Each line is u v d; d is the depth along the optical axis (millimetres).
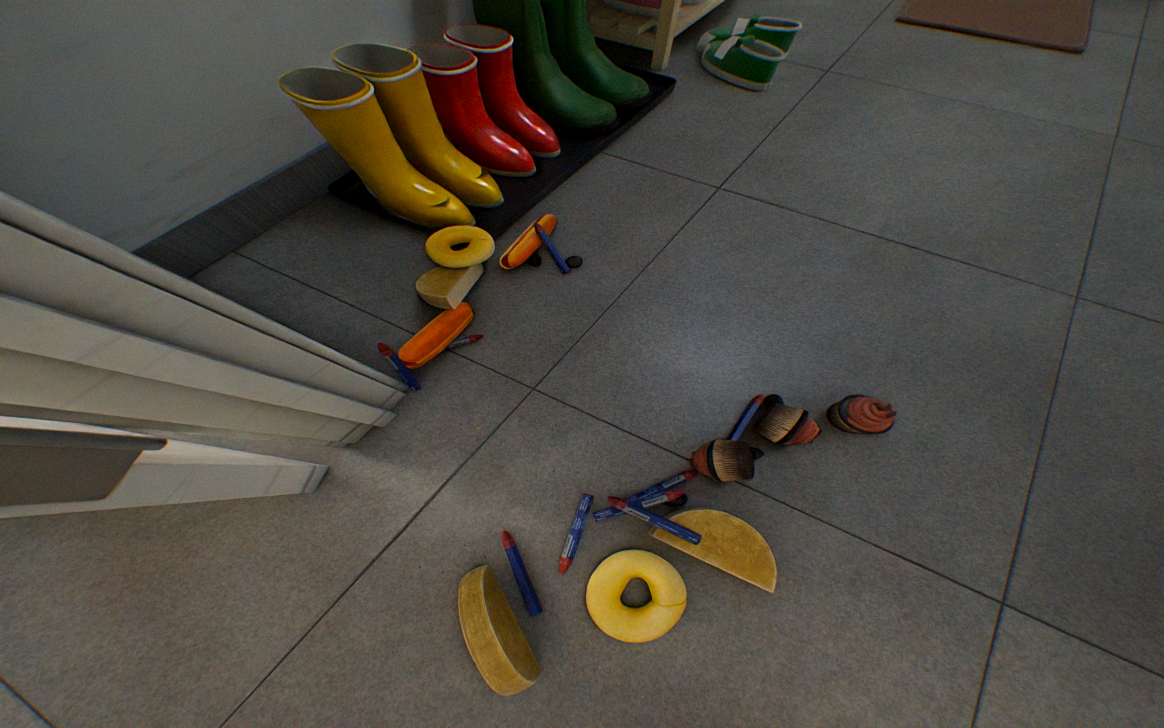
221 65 462
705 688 349
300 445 452
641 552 386
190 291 218
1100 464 443
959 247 597
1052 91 797
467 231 537
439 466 441
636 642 365
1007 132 732
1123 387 487
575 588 385
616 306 545
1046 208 637
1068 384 489
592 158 691
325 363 331
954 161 692
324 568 393
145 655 360
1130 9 967
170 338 219
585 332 527
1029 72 830
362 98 434
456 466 441
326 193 652
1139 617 375
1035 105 773
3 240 149
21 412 191
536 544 404
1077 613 376
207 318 229
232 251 594
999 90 798
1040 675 354
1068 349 513
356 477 435
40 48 359
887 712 342
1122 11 962
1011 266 579
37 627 370
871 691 348
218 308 236
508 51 557
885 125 742
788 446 452
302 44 511
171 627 370
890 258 586
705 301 549
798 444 424
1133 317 537
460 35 575
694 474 426
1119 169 683
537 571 392
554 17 652
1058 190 657
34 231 158
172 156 478
